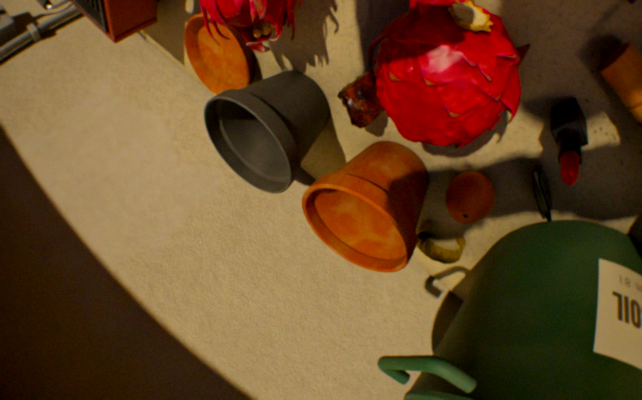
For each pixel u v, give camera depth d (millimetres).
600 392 126
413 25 152
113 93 429
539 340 176
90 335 289
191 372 314
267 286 390
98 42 459
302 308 391
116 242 347
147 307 329
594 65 161
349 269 436
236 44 330
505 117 234
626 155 180
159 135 428
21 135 347
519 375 164
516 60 150
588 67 165
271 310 378
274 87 300
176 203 396
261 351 351
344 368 372
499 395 160
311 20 280
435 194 343
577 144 161
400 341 412
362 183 263
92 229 341
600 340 152
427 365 179
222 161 444
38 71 396
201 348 330
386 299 434
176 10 377
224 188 428
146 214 375
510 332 197
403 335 417
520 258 255
